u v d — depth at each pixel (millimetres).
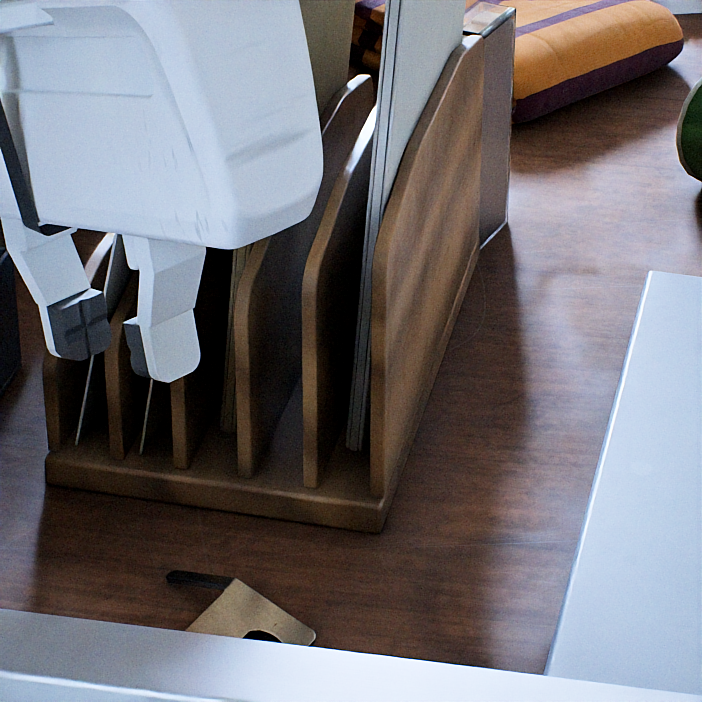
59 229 597
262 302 712
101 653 391
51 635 396
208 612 655
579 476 749
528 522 722
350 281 741
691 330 801
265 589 685
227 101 504
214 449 741
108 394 721
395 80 672
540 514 727
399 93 681
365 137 754
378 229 698
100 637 396
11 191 595
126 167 541
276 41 516
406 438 751
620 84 1103
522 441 771
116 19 516
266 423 737
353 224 736
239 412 711
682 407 748
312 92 524
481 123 874
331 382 724
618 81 1074
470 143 845
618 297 878
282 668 388
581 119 1058
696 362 778
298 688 382
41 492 737
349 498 712
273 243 720
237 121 507
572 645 620
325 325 703
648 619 632
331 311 711
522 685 383
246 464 720
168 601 678
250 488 719
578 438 773
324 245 692
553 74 1033
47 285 620
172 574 687
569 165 1005
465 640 660
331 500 712
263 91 512
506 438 773
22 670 386
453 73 782
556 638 623
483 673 387
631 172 997
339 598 680
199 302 722
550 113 1065
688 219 949
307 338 691
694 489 698
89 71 546
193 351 587
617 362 826
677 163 1008
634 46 1069
